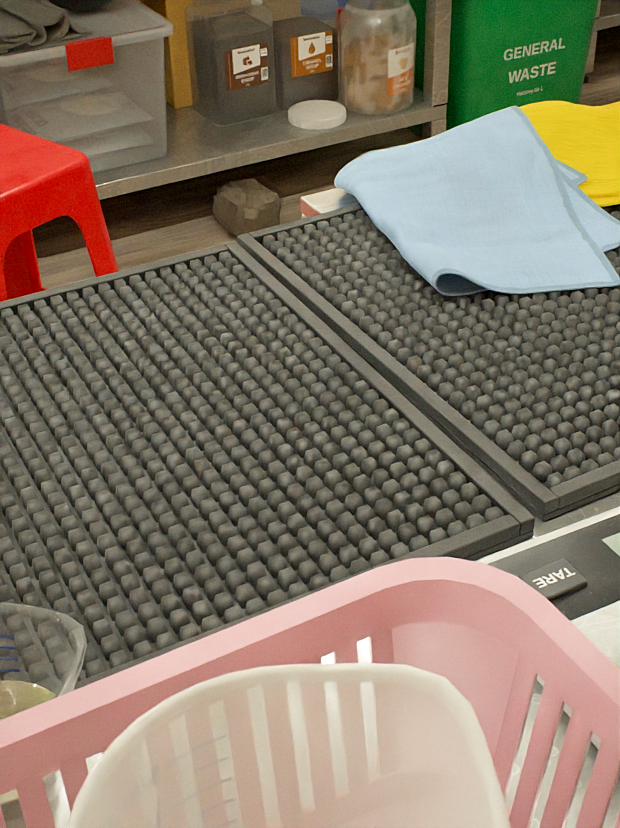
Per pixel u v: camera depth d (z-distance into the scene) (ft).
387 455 1.803
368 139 9.664
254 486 1.779
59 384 1.983
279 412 1.902
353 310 2.159
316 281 2.266
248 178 9.098
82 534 1.671
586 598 1.507
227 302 2.207
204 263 2.348
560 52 9.111
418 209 2.393
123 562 1.621
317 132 8.346
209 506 1.715
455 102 9.044
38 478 1.780
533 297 2.193
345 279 2.279
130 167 7.927
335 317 2.138
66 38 7.355
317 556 1.641
